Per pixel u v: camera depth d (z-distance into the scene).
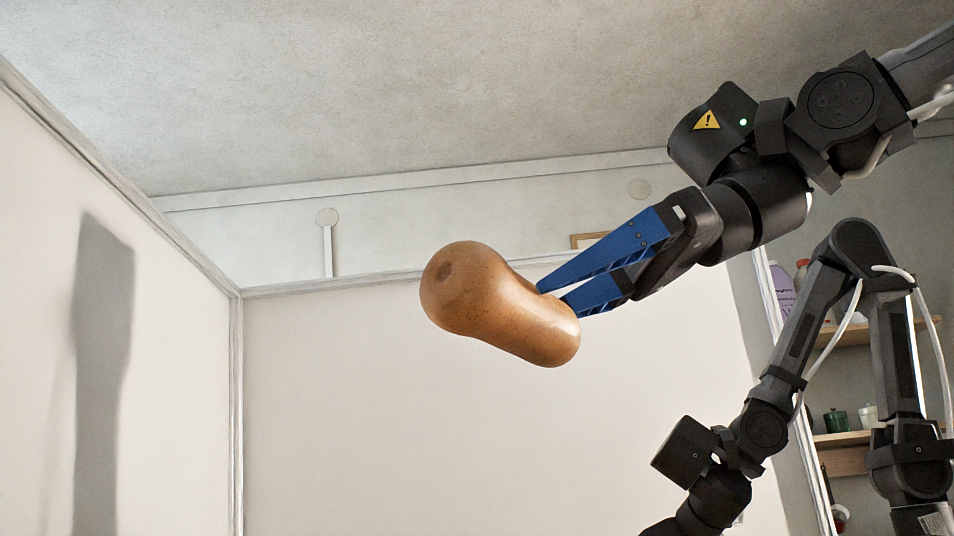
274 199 2.996
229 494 1.382
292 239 2.948
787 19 2.342
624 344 1.463
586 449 1.400
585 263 0.497
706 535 0.937
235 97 2.421
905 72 0.533
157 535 1.085
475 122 2.708
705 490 0.921
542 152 2.961
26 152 0.869
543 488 1.380
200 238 2.954
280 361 1.483
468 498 1.380
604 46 2.373
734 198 0.556
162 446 1.134
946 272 2.874
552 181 3.022
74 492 0.888
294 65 2.302
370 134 2.710
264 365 1.482
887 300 0.969
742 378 1.430
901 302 0.969
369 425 1.433
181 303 1.267
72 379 0.911
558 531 1.354
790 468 1.372
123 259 1.078
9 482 0.773
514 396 1.439
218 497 1.333
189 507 1.206
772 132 0.570
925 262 2.889
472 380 1.453
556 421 1.419
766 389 0.949
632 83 2.581
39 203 0.884
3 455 0.769
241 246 2.941
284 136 2.664
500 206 2.987
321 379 1.467
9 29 2.034
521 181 3.024
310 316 1.512
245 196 2.988
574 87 2.567
